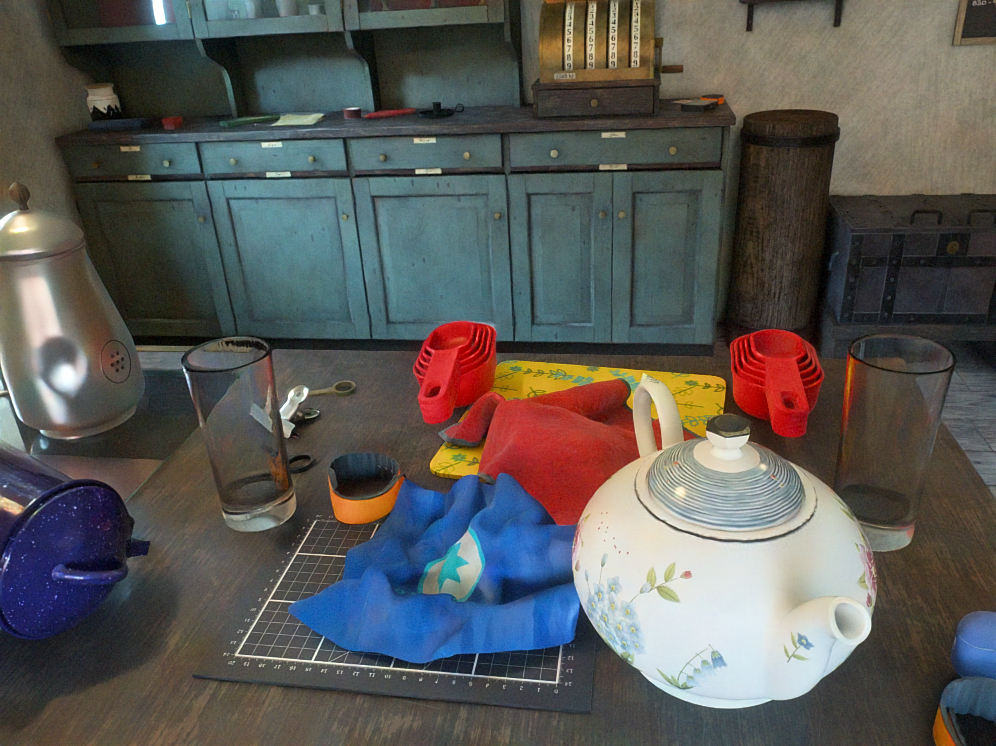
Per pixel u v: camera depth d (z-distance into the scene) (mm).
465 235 2807
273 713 466
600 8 2595
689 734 437
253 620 532
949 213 2606
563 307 2865
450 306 2935
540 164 2666
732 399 773
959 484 629
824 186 2650
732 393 784
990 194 2781
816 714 444
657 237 2701
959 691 430
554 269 2809
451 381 713
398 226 2833
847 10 2687
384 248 2882
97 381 756
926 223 2523
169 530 633
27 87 2785
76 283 736
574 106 2591
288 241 2926
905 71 2738
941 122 2789
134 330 3202
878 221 2570
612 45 2563
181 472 710
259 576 572
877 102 2794
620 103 2564
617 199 2666
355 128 2695
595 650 495
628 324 2852
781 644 380
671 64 2847
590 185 2660
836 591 403
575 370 839
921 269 2549
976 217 2550
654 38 2535
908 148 2842
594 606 438
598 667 483
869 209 2699
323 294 2997
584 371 835
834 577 405
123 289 3132
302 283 2991
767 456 440
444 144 2688
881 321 2638
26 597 484
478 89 2977
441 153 2703
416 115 2872
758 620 392
